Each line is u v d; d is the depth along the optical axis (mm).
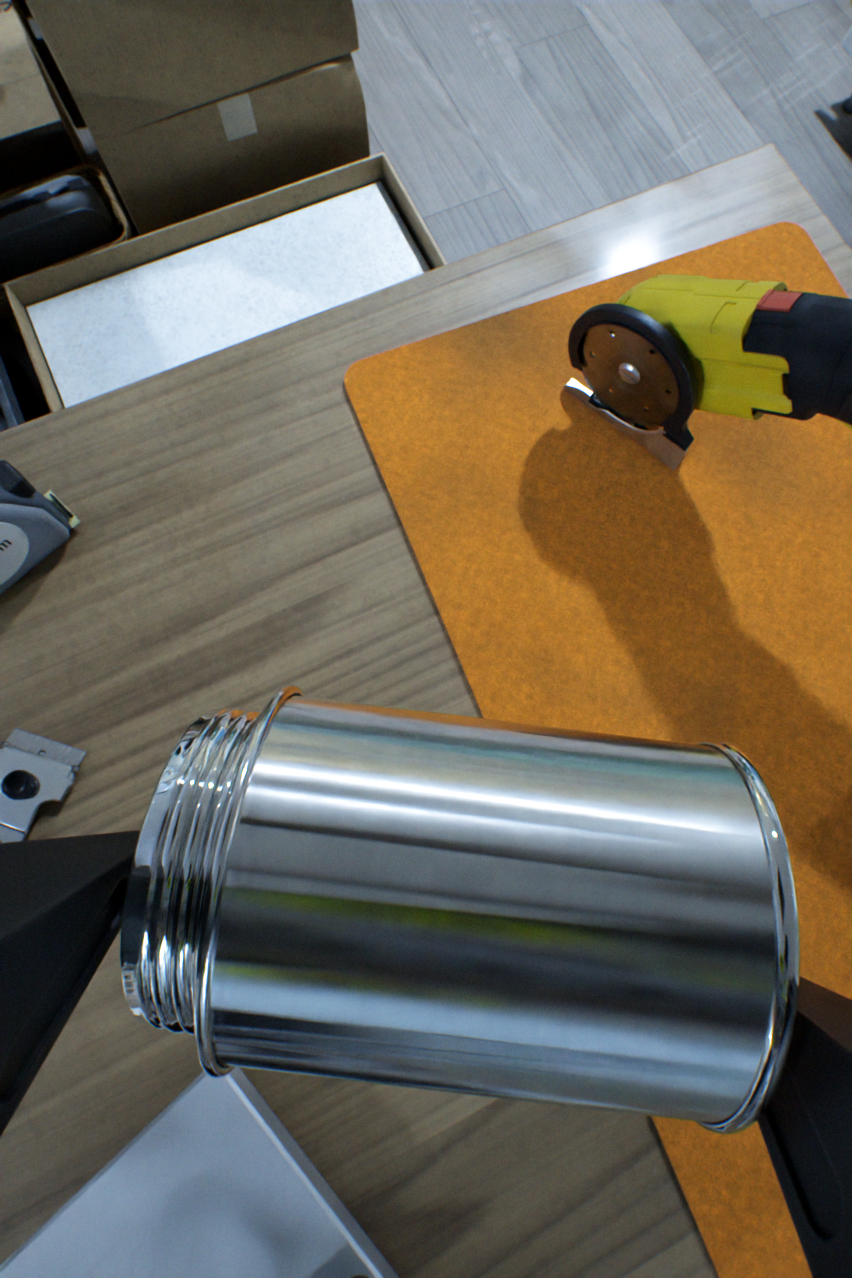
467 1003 85
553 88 1447
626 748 105
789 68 1487
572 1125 309
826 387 286
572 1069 87
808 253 432
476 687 354
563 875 87
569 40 1483
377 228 1150
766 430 399
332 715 103
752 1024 85
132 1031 311
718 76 1473
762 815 94
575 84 1452
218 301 1103
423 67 1448
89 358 1068
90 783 338
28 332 1046
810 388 291
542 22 1494
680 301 321
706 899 87
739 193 446
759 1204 301
